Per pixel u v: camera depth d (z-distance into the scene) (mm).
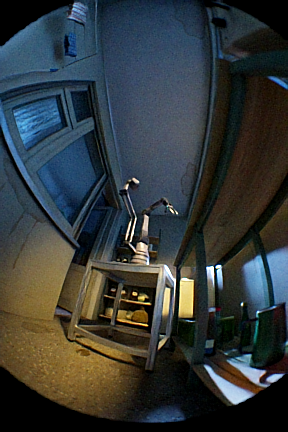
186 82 1237
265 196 463
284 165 330
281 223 418
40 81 433
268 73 77
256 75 116
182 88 1316
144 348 665
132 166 2410
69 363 206
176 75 1182
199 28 471
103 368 264
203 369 165
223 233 710
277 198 423
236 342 337
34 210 716
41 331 376
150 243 2763
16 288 457
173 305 967
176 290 1005
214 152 384
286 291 270
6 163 439
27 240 641
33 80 371
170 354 550
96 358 349
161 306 563
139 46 871
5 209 470
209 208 494
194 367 193
